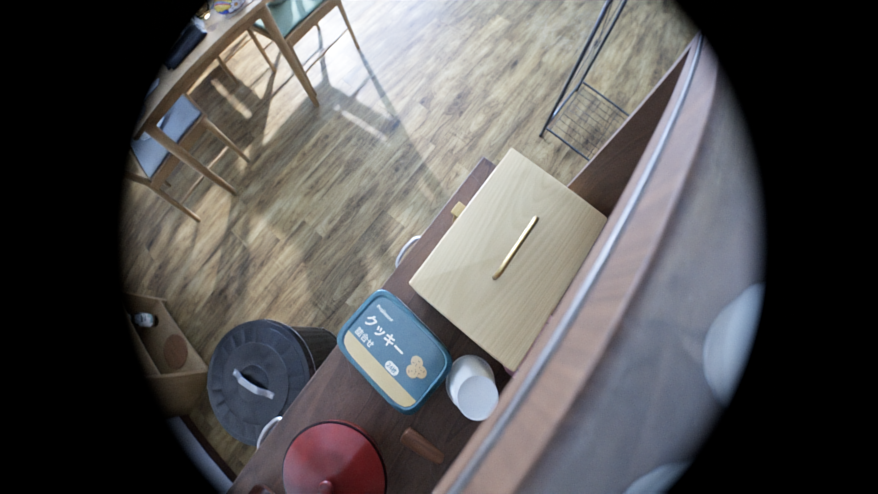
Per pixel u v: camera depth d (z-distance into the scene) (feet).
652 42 6.002
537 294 1.341
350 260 4.681
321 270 4.637
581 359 0.331
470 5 6.136
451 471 0.421
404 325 1.555
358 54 5.748
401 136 5.251
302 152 5.169
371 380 1.484
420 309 1.777
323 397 1.645
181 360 4.010
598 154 1.267
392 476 1.540
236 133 5.288
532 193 1.466
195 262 4.650
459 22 5.988
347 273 4.628
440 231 1.901
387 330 1.548
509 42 5.850
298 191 4.977
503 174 1.491
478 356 1.711
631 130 1.053
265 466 1.532
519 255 1.386
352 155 5.152
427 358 1.514
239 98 5.503
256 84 5.586
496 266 1.372
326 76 5.607
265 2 3.231
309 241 4.756
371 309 1.575
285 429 1.593
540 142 5.240
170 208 4.901
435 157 5.148
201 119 3.821
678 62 0.743
